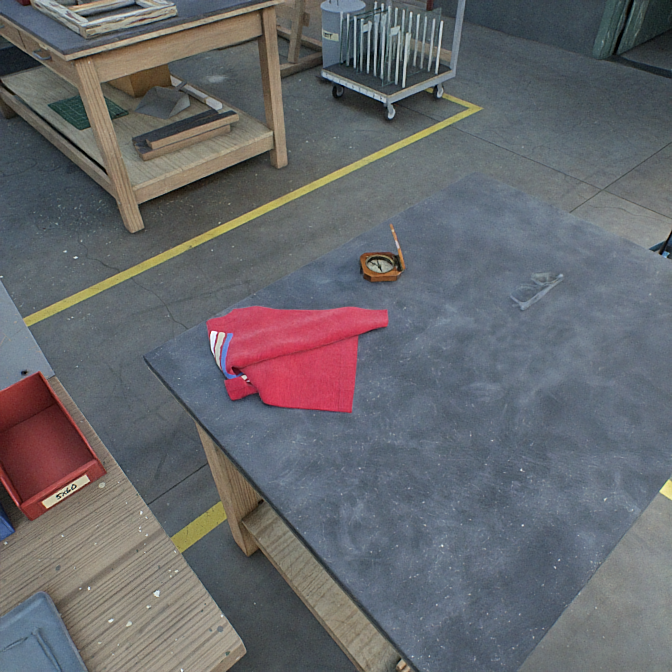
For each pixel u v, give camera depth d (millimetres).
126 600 643
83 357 2138
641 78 3891
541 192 2890
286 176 3055
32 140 3418
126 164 2738
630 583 1512
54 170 3153
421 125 3453
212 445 1176
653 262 1211
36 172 3141
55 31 2196
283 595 1508
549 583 743
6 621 623
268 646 1422
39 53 2419
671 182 2932
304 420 937
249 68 4168
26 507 688
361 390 979
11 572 668
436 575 754
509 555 771
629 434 905
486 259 1230
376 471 867
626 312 1104
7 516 716
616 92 3736
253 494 1404
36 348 838
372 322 1082
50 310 2329
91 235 2702
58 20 2255
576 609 1469
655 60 4117
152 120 3078
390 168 3093
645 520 1636
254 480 860
